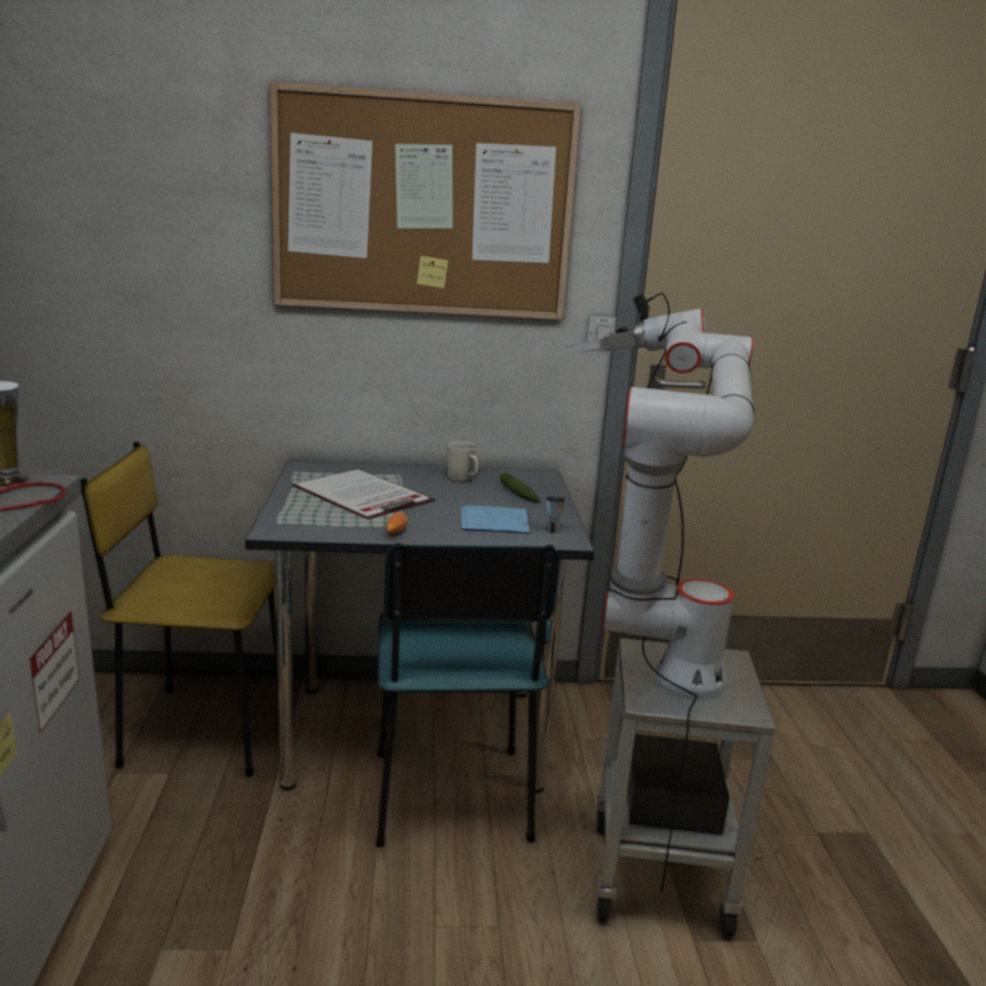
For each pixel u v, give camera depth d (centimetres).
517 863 202.3
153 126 217.9
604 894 184.5
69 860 173.5
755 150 228.9
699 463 257.9
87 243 226.3
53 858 165.6
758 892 197.9
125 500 216.2
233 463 249.0
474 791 226.0
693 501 261.9
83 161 219.5
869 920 191.5
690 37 218.6
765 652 281.4
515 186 227.0
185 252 228.6
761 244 237.3
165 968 168.9
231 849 200.8
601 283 238.2
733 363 176.9
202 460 248.1
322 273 231.5
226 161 221.7
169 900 185.2
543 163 225.5
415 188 225.7
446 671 194.1
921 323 247.6
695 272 238.8
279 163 221.6
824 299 243.5
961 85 226.4
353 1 211.2
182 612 212.9
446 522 209.8
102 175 221.0
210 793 218.7
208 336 236.4
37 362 235.8
